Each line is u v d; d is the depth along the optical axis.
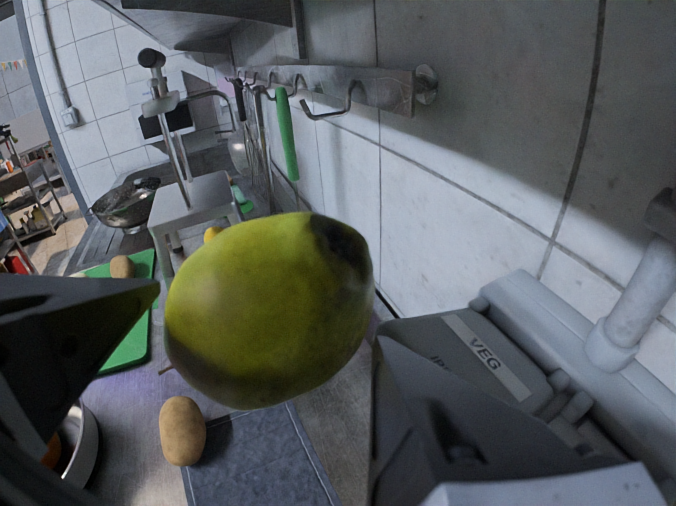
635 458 0.079
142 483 0.275
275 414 0.364
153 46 1.138
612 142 0.104
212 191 0.562
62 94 1.025
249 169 0.843
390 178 0.309
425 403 0.054
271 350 0.065
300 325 0.066
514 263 0.186
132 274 0.591
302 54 0.411
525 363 0.127
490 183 0.187
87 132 1.183
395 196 0.311
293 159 0.385
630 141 0.096
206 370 0.066
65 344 0.052
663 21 0.062
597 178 0.117
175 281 0.074
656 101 0.079
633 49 0.079
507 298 0.159
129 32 1.055
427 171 0.248
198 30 0.772
